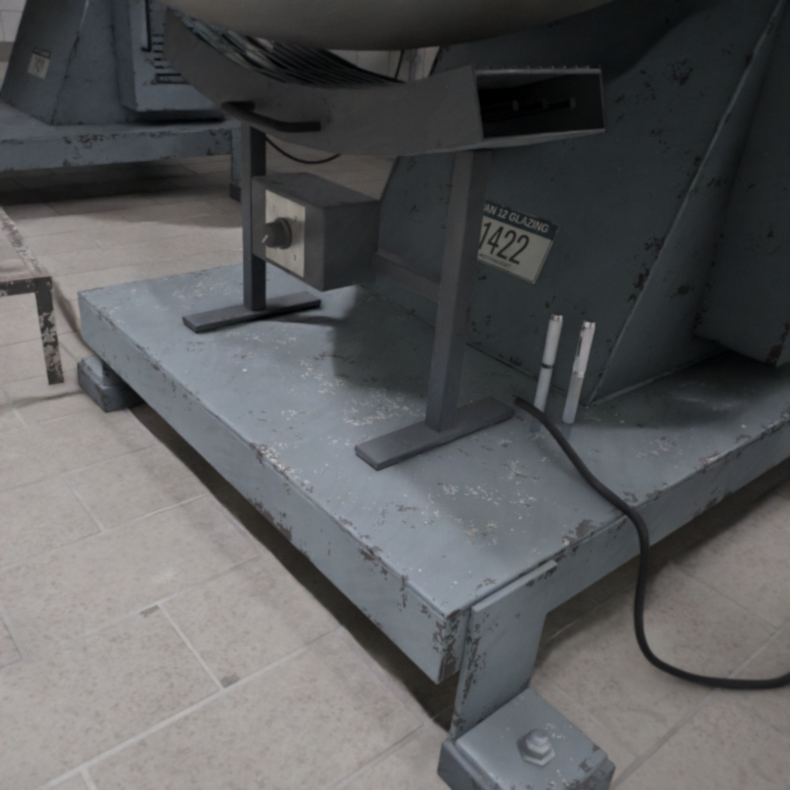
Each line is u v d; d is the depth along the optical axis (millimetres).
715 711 791
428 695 780
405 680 795
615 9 953
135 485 1052
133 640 813
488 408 862
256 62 830
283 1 558
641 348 938
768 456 940
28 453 1099
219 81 838
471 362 992
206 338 993
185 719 734
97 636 814
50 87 2156
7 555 912
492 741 675
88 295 1088
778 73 844
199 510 1015
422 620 619
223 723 733
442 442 800
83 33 2078
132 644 808
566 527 700
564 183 972
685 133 871
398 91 626
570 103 632
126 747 703
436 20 566
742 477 909
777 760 745
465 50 1113
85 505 1008
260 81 777
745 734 769
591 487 760
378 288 1175
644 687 811
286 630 842
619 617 900
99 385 1199
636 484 771
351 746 722
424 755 719
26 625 820
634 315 893
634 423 882
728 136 863
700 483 827
